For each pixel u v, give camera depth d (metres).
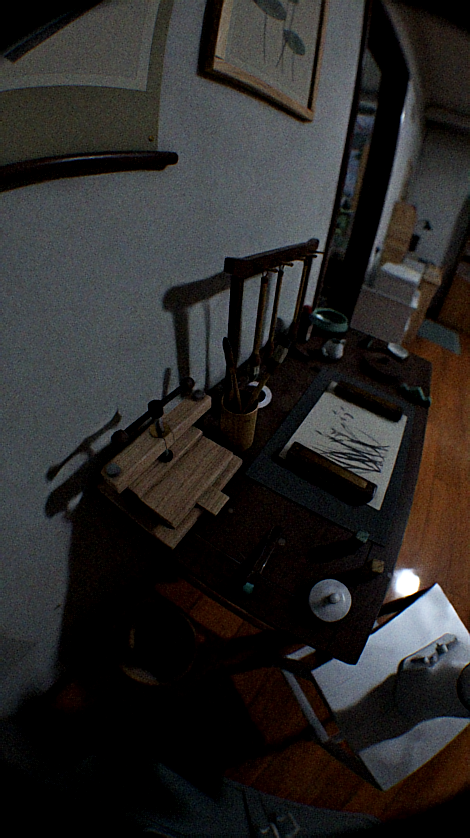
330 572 0.427
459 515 1.323
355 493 0.527
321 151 0.616
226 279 0.579
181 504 0.428
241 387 0.675
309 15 0.209
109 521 0.583
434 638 0.437
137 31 0.116
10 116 0.109
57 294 0.284
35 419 0.329
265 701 0.698
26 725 0.367
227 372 0.598
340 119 0.594
